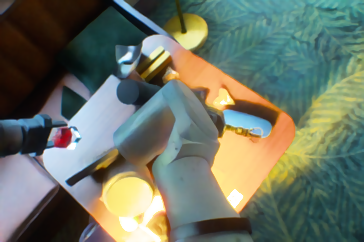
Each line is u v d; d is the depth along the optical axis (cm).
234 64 180.6
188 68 101.2
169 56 100.3
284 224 149.0
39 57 133.2
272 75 174.6
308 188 152.4
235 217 26.4
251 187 86.0
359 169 151.4
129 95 39.1
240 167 88.2
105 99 102.5
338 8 181.4
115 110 100.6
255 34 184.8
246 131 64.7
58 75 144.0
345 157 154.3
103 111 101.2
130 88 39.0
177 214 28.7
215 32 189.7
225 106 94.8
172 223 29.1
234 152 89.9
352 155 154.0
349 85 165.6
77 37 135.4
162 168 32.6
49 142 84.3
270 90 171.9
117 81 104.0
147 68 101.7
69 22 134.7
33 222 127.0
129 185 76.5
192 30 189.6
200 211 27.4
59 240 164.2
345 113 161.2
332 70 169.8
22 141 71.8
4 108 134.2
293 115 165.3
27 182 129.4
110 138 97.7
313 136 160.1
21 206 126.2
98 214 90.5
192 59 102.0
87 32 134.2
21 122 74.9
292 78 172.1
